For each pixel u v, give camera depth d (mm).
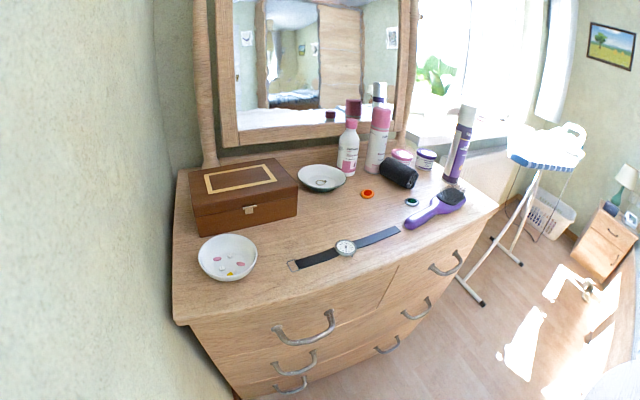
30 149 88
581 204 1071
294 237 402
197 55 423
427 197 498
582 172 1055
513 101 1246
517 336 689
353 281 330
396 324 607
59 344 74
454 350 752
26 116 84
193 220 435
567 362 420
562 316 650
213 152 533
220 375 564
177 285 305
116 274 179
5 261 58
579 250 913
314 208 472
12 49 64
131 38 288
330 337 462
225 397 500
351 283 331
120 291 176
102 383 93
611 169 762
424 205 472
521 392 438
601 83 734
